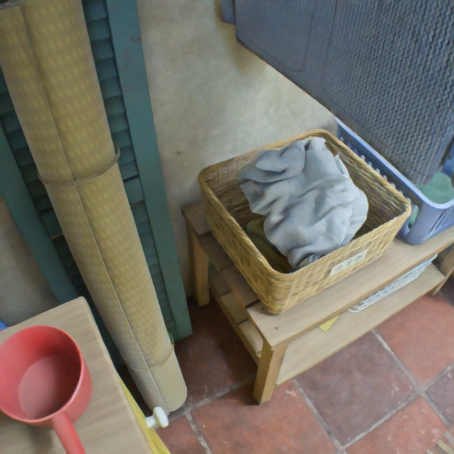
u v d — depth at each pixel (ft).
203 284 3.733
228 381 3.525
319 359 3.251
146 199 2.530
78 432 0.935
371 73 1.201
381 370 3.574
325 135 2.903
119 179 1.923
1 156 1.859
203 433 3.215
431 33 0.928
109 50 1.841
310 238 2.325
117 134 2.195
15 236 2.472
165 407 3.146
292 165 2.333
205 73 2.382
